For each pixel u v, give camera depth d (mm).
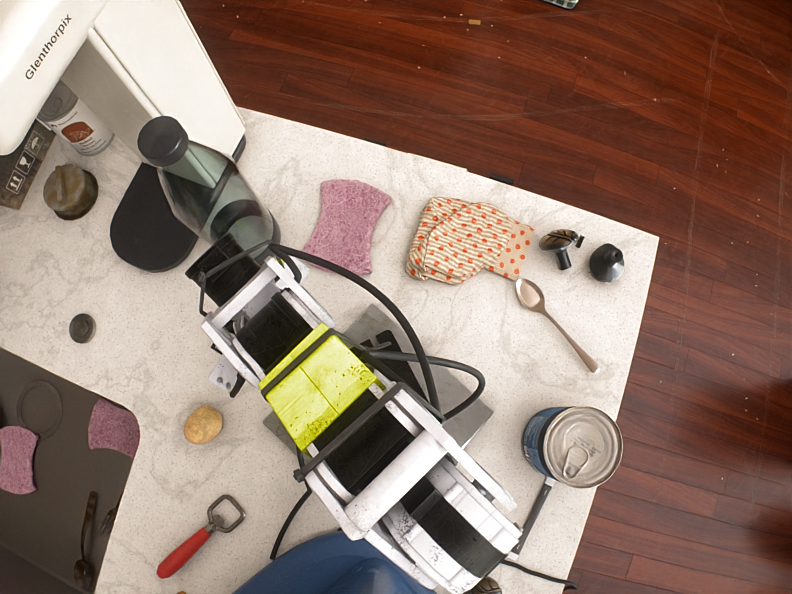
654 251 700
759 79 1786
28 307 689
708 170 1706
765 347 1586
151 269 681
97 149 724
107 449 888
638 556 1467
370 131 1731
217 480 645
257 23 1824
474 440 654
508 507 327
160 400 664
